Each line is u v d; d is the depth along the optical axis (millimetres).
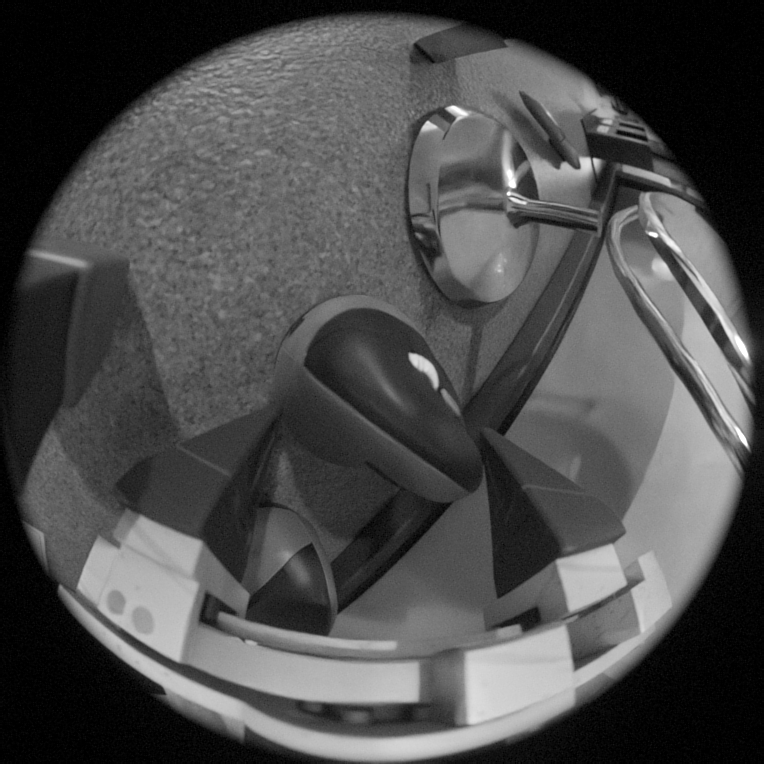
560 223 100
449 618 169
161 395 79
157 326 69
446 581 189
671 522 125
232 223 70
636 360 182
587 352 218
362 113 70
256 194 70
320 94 57
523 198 108
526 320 214
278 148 64
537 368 231
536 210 105
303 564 103
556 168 160
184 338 77
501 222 120
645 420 157
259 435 74
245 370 97
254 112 51
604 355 205
